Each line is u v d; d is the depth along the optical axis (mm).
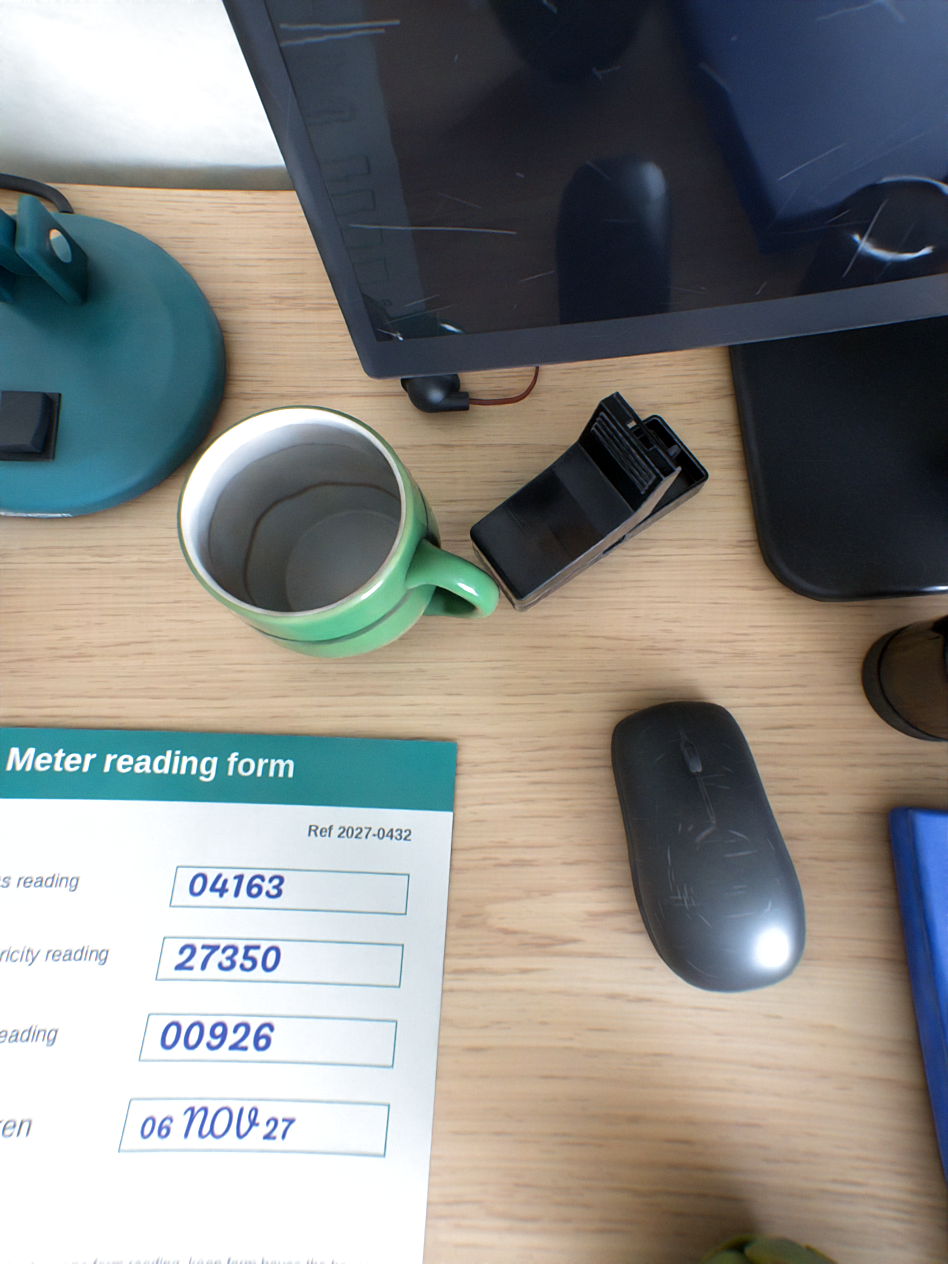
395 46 123
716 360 327
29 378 316
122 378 314
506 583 282
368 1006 269
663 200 155
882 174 156
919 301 196
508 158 143
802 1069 259
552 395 327
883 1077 258
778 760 283
